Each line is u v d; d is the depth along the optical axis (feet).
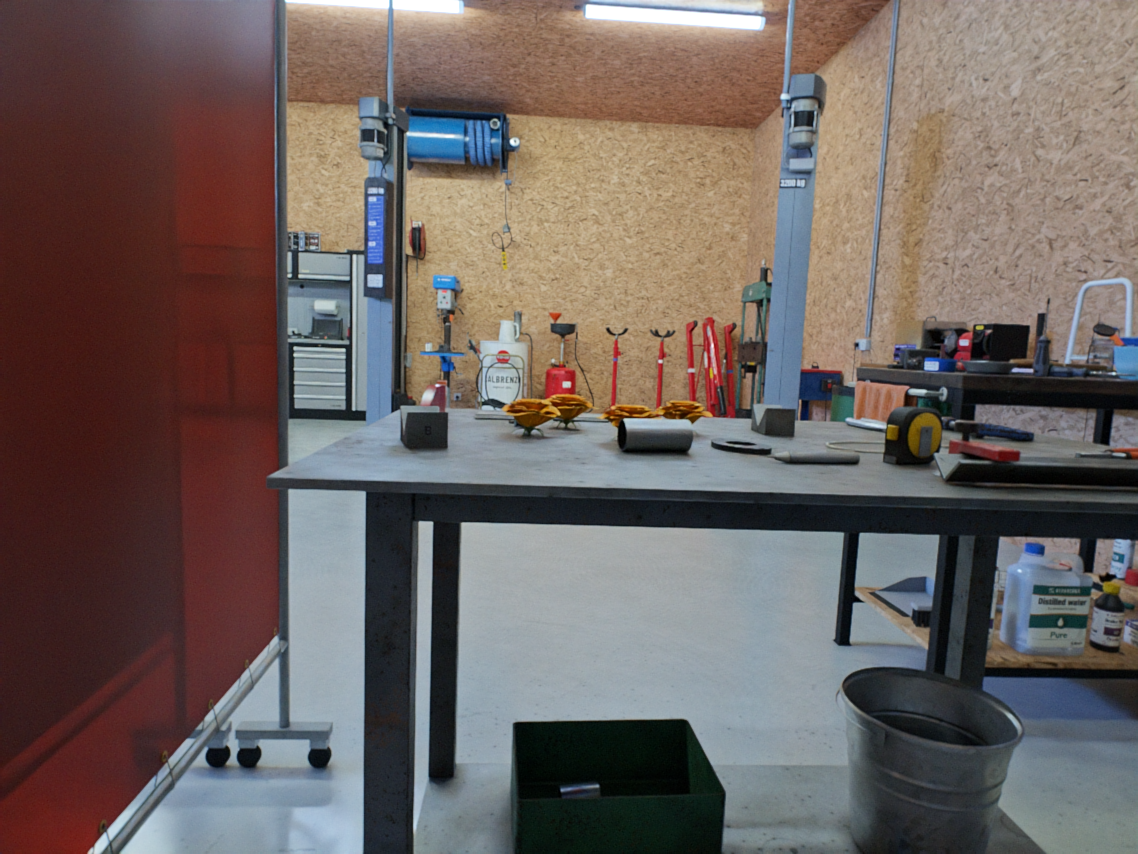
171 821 4.808
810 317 22.919
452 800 4.338
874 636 8.503
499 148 27.253
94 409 2.910
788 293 15.800
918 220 16.694
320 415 28.237
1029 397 6.061
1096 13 11.565
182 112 3.569
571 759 4.520
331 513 13.356
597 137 29.025
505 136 27.585
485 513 2.528
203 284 3.855
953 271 15.243
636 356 30.156
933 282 15.986
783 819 4.286
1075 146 11.919
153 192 3.299
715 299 30.051
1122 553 8.888
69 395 2.759
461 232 29.178
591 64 23.308
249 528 4.618
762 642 8.192
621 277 29.736
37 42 2.523
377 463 2.522
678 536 12.715
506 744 5.895
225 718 4.249
